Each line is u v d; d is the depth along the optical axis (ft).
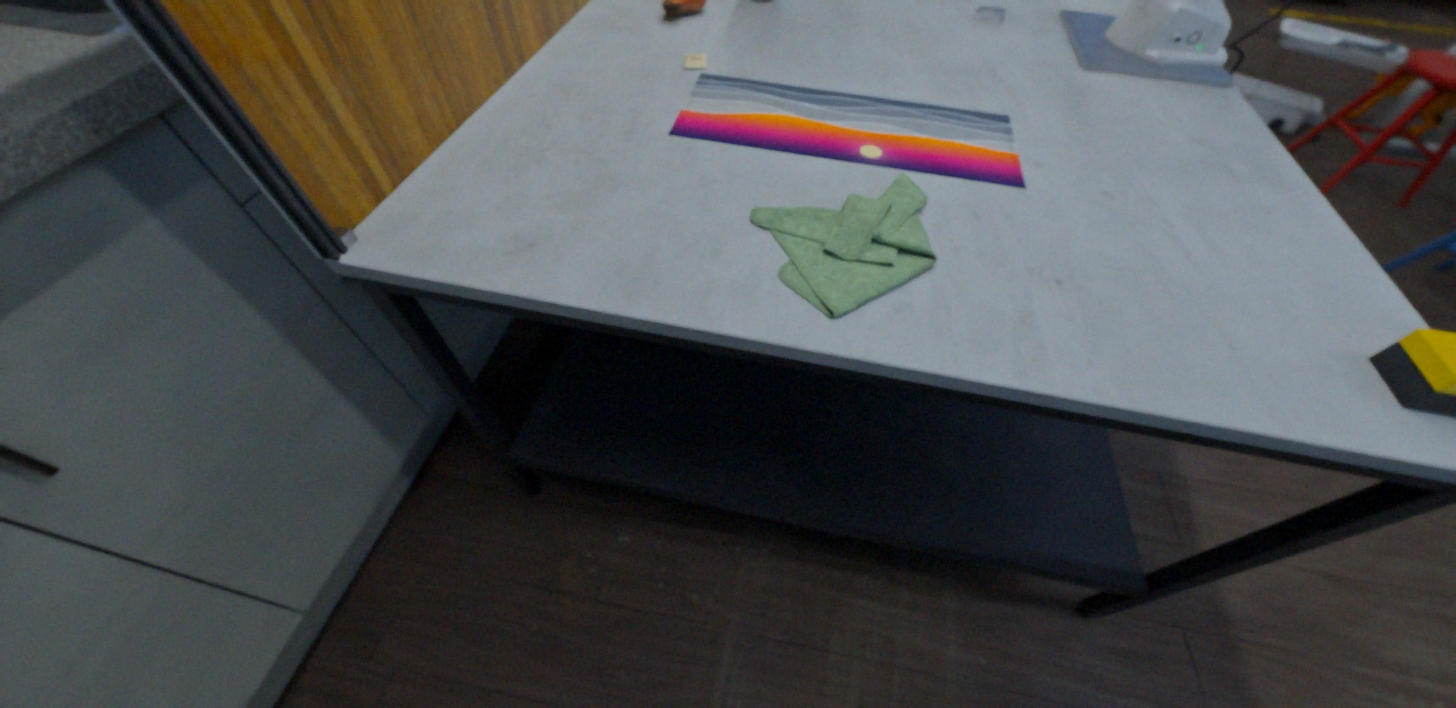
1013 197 2.413
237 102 1.597
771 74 3.056
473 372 4.504
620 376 3.730
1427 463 1.642
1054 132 2.791
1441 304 5.669
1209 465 4.335
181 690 2.347
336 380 2.880
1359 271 2.198
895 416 3.627
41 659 1.854
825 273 2.028
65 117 1.592
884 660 3.363
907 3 3.840
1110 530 3.195
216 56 1.522
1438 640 3.583
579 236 2.116
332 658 3.237
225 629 2.500
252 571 2.586
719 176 2.412
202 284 2.151
